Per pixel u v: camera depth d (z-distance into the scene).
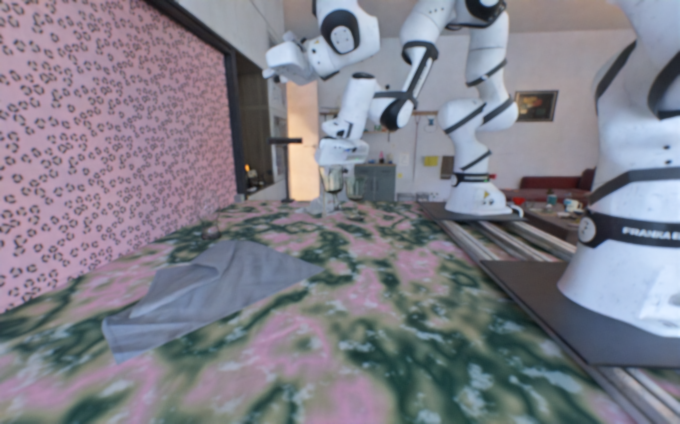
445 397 0.316
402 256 0.713
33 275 0.528
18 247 0.504
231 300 0.513
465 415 0.295
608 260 0.403
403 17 3.449
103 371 0.355
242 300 0.513
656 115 0.359
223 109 1.266
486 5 0.769
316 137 3.594
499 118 0.926
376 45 0.696
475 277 0.599
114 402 0.312
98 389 0.329
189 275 0.583
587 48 3.944
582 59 3.982
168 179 0.903
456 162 1.011
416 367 0.358
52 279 0.562
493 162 4.434
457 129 0.954
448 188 4.593
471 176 0.975
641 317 0.378
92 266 0.647
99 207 0.662
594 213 0.416
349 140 0.951
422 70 0.812
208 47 1.133
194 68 1.038
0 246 0.479
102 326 0.436
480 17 0.803
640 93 0.362
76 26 0.603
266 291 0.544
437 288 0.554
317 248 0.771
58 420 0.292
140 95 0.782
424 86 4.232
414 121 4.370
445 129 0.979
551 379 0.339
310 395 0.319
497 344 0.399
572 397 0.315
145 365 0.364
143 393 0.323
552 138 4.277
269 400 0.313
